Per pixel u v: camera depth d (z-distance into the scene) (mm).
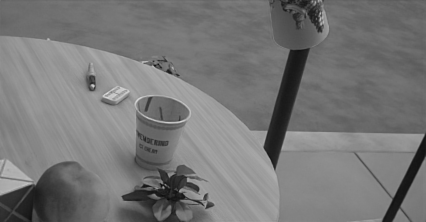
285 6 958
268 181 977
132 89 1140
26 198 773
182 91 1169
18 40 1219
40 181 774
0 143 928
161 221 851
